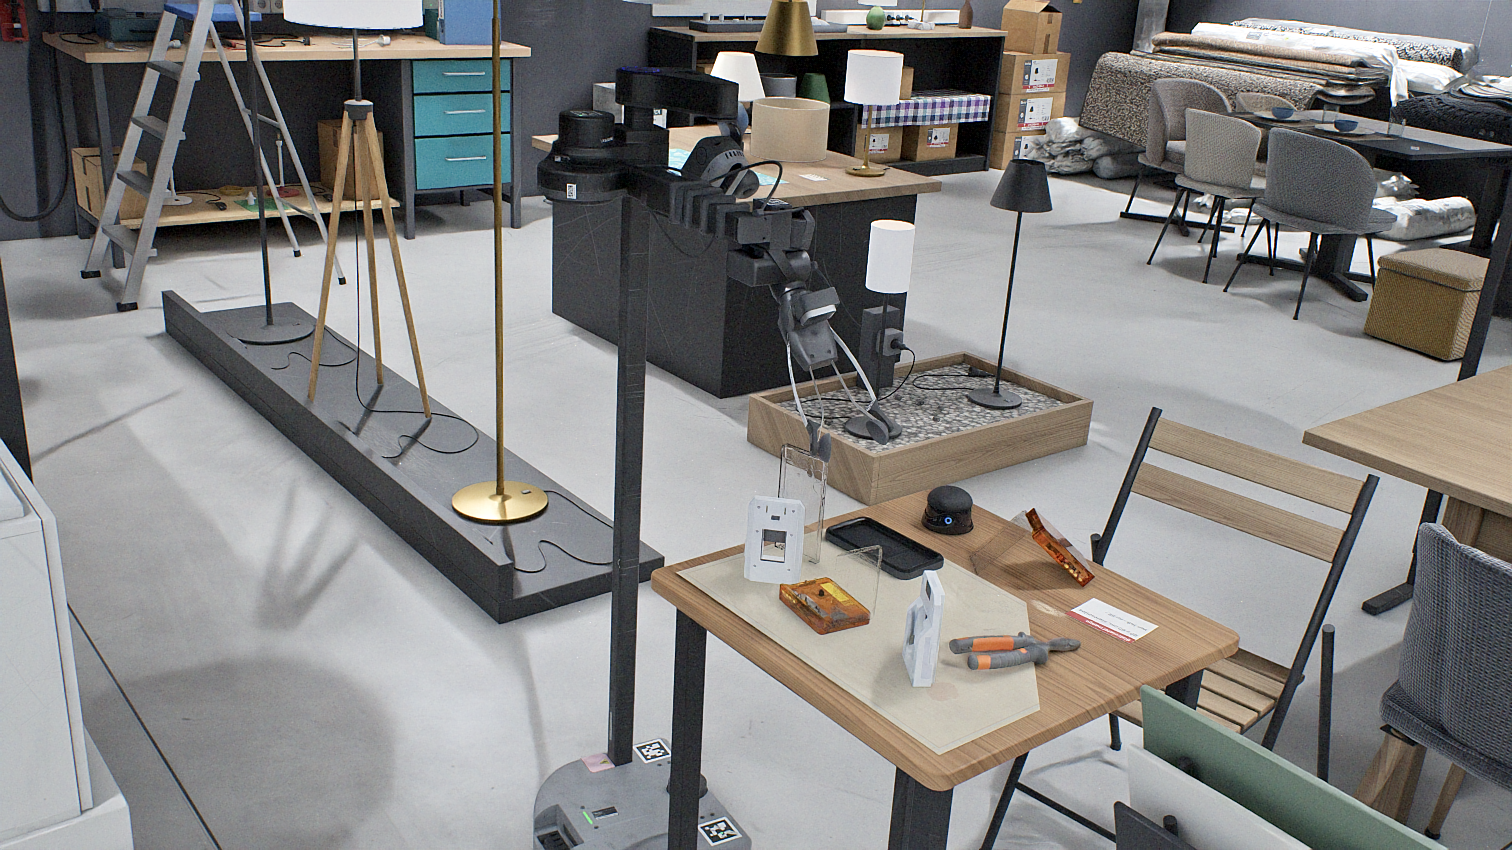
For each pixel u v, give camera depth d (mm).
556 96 7664
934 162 9057
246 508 3813
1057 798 2793
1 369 2102
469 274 6180
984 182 9007
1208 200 8456
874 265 4080
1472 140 6667
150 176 6491
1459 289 5704
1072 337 5833
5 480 1852
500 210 3493
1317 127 6623
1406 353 5901
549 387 4868
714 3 8088
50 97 6132
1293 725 3105
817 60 8658
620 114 7562
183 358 4916
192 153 6573
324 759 2767
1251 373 5513
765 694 3085
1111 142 9360
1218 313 6328
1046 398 4701
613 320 5333
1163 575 3769
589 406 4715
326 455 4041
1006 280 6664
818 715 3019
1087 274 6869
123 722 2847
